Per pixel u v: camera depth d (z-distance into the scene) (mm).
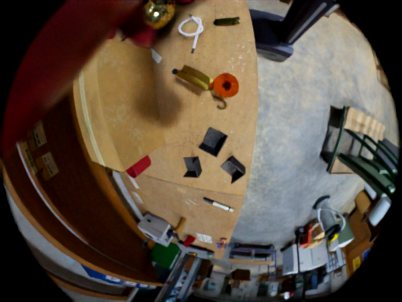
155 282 517
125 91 229
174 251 908
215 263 4036
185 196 507
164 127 386
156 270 1171
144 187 611
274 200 1382
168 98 337
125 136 247
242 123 298
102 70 155
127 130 252
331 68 482
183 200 528
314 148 922
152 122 339
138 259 694
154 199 631
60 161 278
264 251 1770
